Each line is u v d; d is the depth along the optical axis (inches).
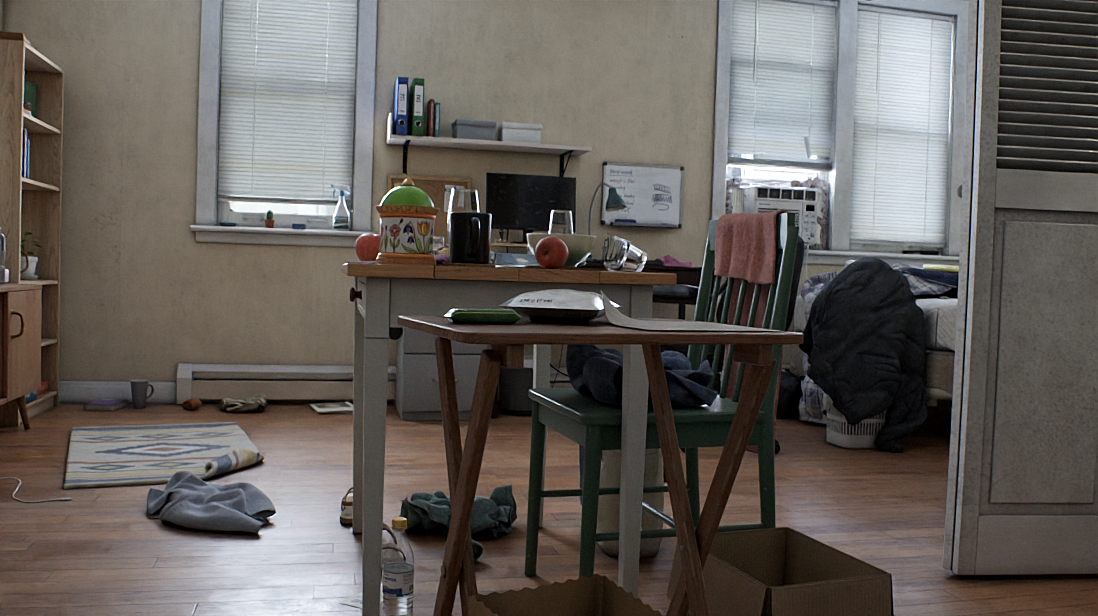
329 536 98.10
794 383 192.50
